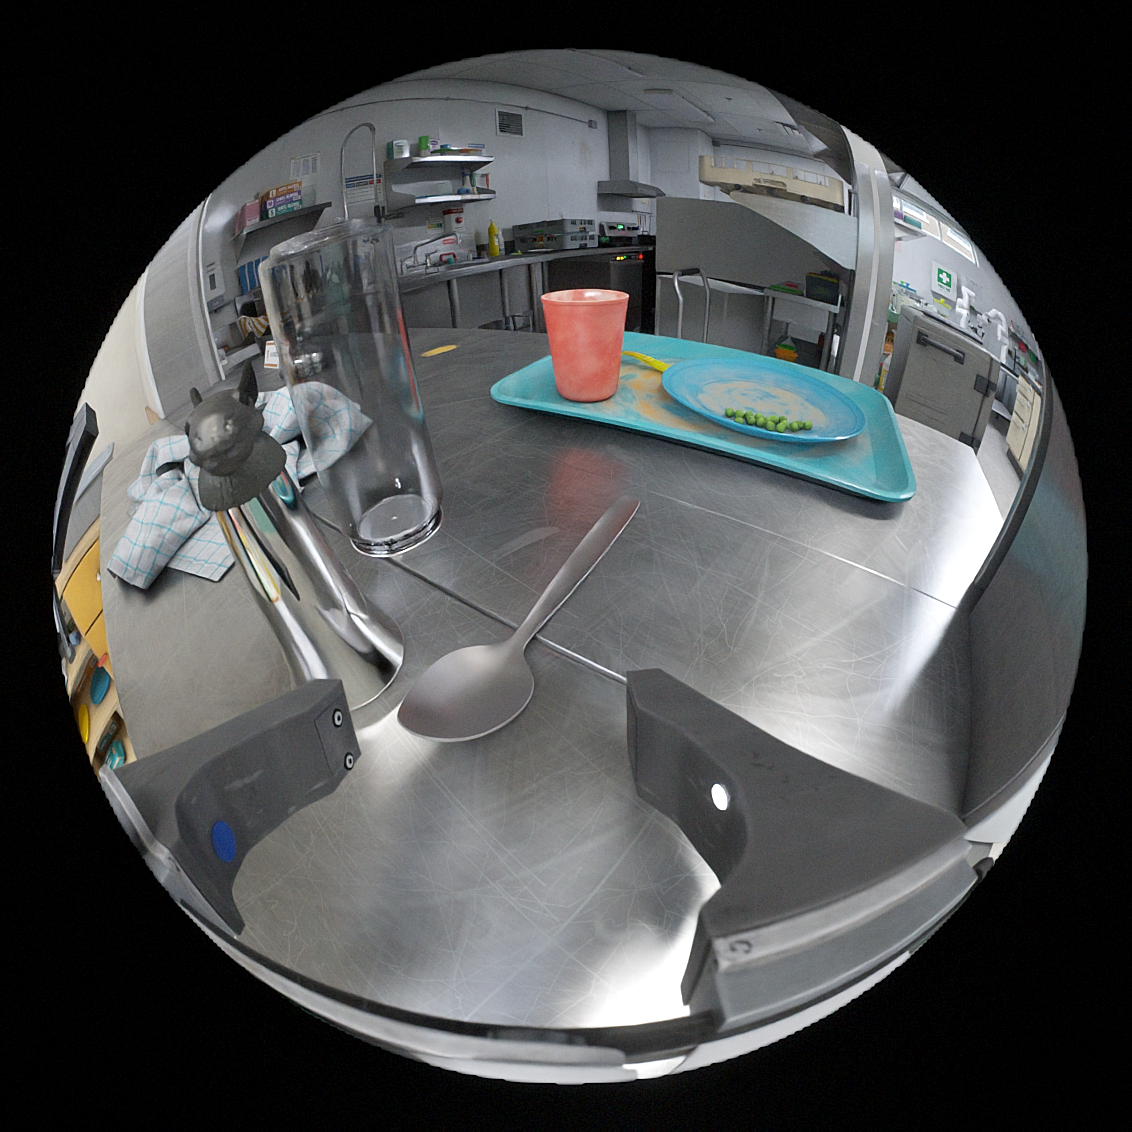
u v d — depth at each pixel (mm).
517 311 2407
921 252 2947
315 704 96
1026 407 1811
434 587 215
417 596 208
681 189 3837
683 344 469
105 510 335
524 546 232
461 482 283
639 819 129
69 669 528
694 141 3255
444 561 226
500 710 156
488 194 2142
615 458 298
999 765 92
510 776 143
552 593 204
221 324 1447
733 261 2890
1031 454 130
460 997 83
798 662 171
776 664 171
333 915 99
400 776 142
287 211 1242
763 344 1822
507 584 212
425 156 1661
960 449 331
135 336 654
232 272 1338
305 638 141
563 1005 82
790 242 2524
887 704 150
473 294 2065
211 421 81
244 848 65
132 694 154
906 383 1070
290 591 129
